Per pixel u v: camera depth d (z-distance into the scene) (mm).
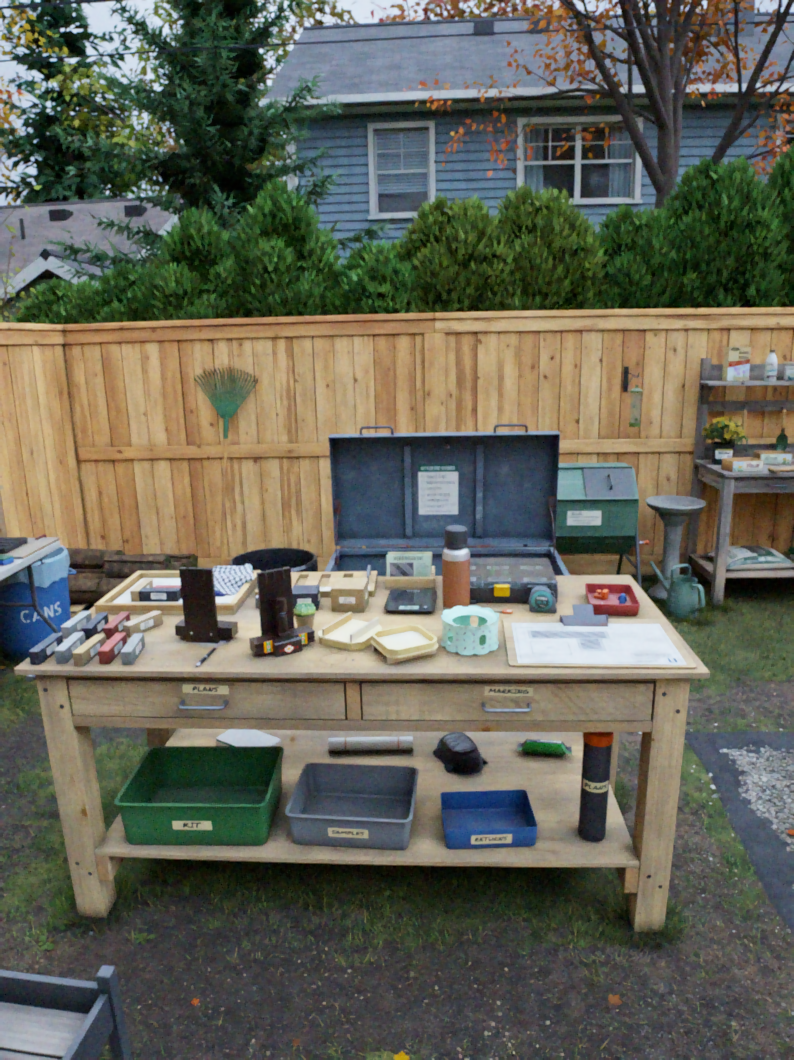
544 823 2188
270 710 1949
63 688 1969
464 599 2234
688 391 4855
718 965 1940
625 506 4299
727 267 5410
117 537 5344
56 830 2574
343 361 4934
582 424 4951
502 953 2011
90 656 1964
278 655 1967
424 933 2089
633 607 2186
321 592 2426
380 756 2575
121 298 6043
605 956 1987
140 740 3181
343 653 1985
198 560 5336
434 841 2121
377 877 2311
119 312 6015
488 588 2328
